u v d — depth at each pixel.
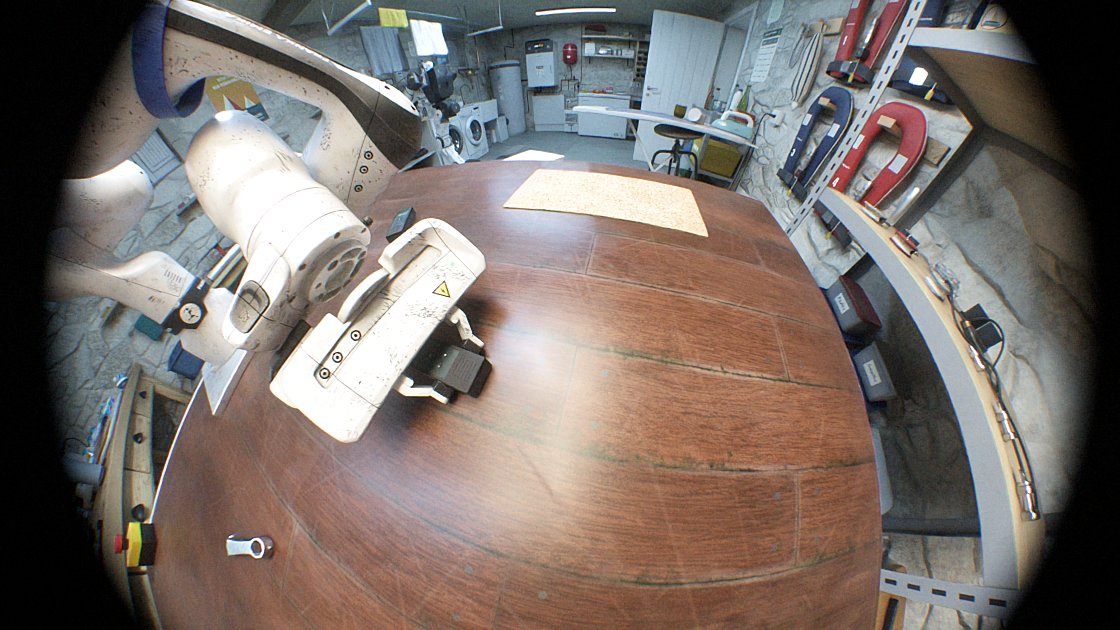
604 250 0.291
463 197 0.399
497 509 0.133
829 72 0.336
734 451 0.152
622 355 0.207
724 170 1.389
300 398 0.084
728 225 0.348
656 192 0.399
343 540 0.095
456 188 0.431
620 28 2.123
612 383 0.192
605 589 0.099
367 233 0.133
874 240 0.219
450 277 0.173
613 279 0.261
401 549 0.104
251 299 0.060
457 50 2.045
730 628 0.065
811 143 0.608
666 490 0.140
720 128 0.960
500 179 0.443
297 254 0.078
